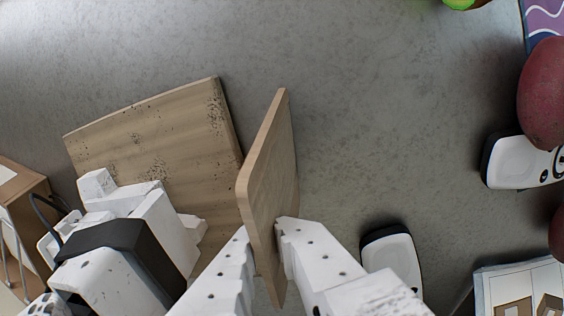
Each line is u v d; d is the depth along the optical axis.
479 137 0.149
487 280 0.179
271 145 0.106
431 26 0.130
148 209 0.122
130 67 0.162
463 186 0.164
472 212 0.171
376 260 0.172
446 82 0.141
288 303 0.227
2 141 0.215
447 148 0.156
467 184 0.163
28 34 0.159
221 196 0.173
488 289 0.172
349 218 0.184
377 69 0.145
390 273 0.052
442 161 0.160
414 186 0.169
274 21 0.143
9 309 0.200
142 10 0.147
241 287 0.068
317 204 0.182
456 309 0.213
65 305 0.062
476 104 0.142
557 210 0.146
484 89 0.137
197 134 0.159
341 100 0.155
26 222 0.179
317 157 0.170
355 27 0.138
